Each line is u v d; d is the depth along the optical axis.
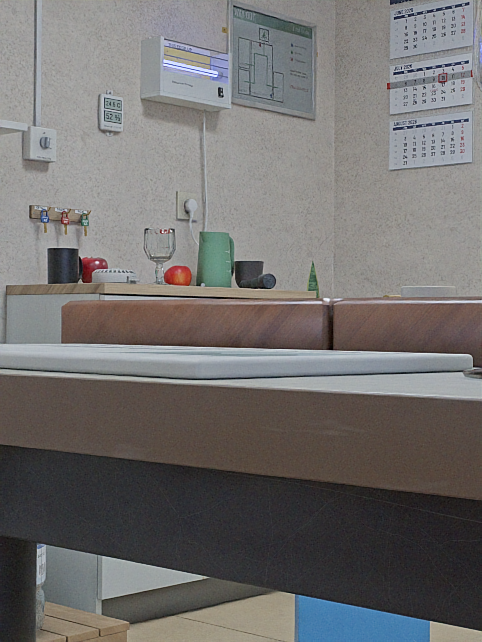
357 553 0.454
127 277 3.209
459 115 3.948
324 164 4.263
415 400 0.333
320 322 0.612
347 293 4.254
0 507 0.600
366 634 2.822
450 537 0.427
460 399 0.323
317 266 4.237
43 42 3.370
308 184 4.200
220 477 0.502
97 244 3.513
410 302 0.579
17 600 0.616
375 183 4.178
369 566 0.451
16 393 0.450
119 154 3.573
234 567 0.496
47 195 3.381
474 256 3.914
